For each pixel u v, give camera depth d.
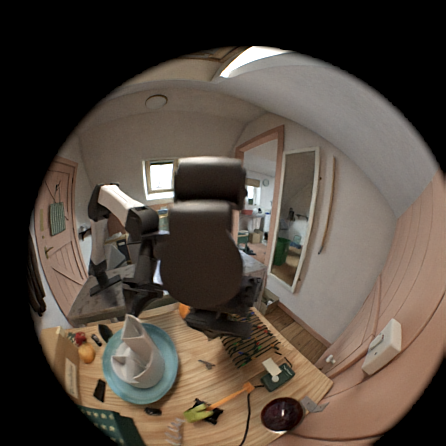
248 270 0.616
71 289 0.506
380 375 0.056
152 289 0.228
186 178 0.098
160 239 0.239
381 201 0.423
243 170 0.117
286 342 0.313
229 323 0.161
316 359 0.843
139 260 0.232
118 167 0.920
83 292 0.258
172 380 0.171
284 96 0.191
